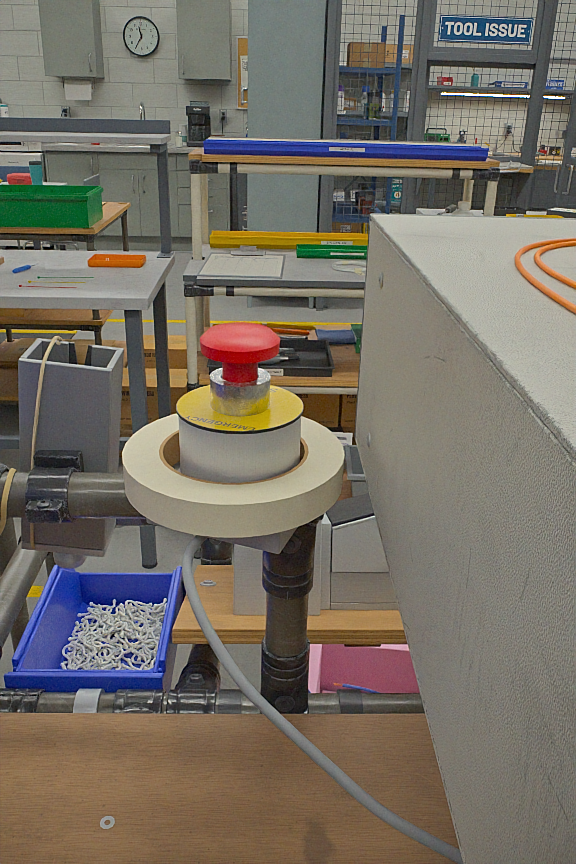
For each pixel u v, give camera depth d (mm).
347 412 2892
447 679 235
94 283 1958
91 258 2175
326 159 2019
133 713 478
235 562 571
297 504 348
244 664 1853
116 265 2139
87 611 705
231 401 359
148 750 450
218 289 1926
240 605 573
